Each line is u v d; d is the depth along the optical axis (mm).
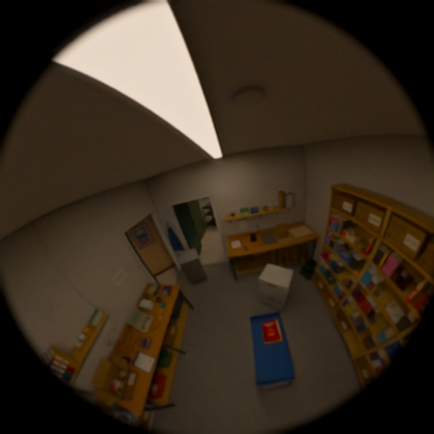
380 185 672
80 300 741
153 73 91
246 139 1074
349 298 992
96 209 1307
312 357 821
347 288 1054
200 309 2244
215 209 2798
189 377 946
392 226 466
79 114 116
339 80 119
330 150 1367
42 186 224
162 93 145
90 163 386
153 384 681
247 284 2618
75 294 712
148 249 3202
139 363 704
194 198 2702
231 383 818
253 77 189
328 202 1765
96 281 1059
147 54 55
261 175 2424
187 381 877
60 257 680
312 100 279
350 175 1124
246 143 1326
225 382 845
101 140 274
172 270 3611
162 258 3511
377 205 687
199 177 2520
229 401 541
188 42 73
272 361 655
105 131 241
